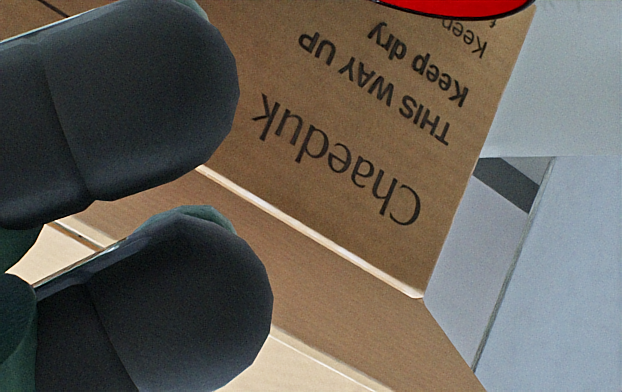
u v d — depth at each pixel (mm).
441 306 3250
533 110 688
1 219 82
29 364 84
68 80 79
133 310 85
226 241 88
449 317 3264
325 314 437
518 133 725
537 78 650
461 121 556
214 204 463
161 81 80
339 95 523
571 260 2355
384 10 535
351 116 526
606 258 2349
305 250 491
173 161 82
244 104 500
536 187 3413
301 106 514
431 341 498
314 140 517
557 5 572
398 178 538
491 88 565
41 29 82
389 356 444
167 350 85
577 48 602
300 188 513
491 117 565
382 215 534
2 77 79
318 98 518
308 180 515
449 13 463
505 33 569
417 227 543
